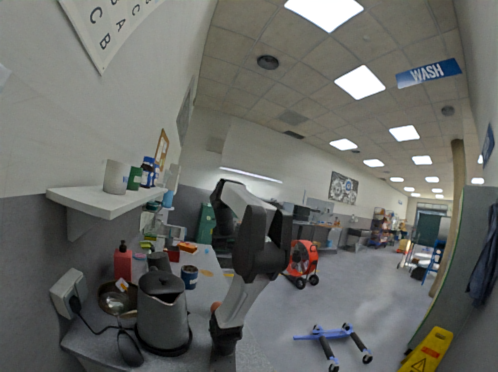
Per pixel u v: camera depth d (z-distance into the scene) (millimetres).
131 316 338
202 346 332
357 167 5646
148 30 358
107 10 105
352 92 1992
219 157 3804
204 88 2795
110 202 284
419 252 5024
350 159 5064
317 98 2459
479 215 361
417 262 3019
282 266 278
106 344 173
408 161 3502
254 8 1020
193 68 1667
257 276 285
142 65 484
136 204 397
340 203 5311
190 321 433
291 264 2857
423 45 525
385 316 1333
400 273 2860
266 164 4235
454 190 1484
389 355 578
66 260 234
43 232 151
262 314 1595
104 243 519
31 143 97
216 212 489
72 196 213
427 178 3985
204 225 3114
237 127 3930
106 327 232
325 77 1894
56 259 186
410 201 8055
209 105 3494
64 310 125
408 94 1414
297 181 4596
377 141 3209
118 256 498
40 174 143
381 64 1223
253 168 4112
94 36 136
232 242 525
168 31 524
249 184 4088
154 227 1463
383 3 401
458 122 1006
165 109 1154
